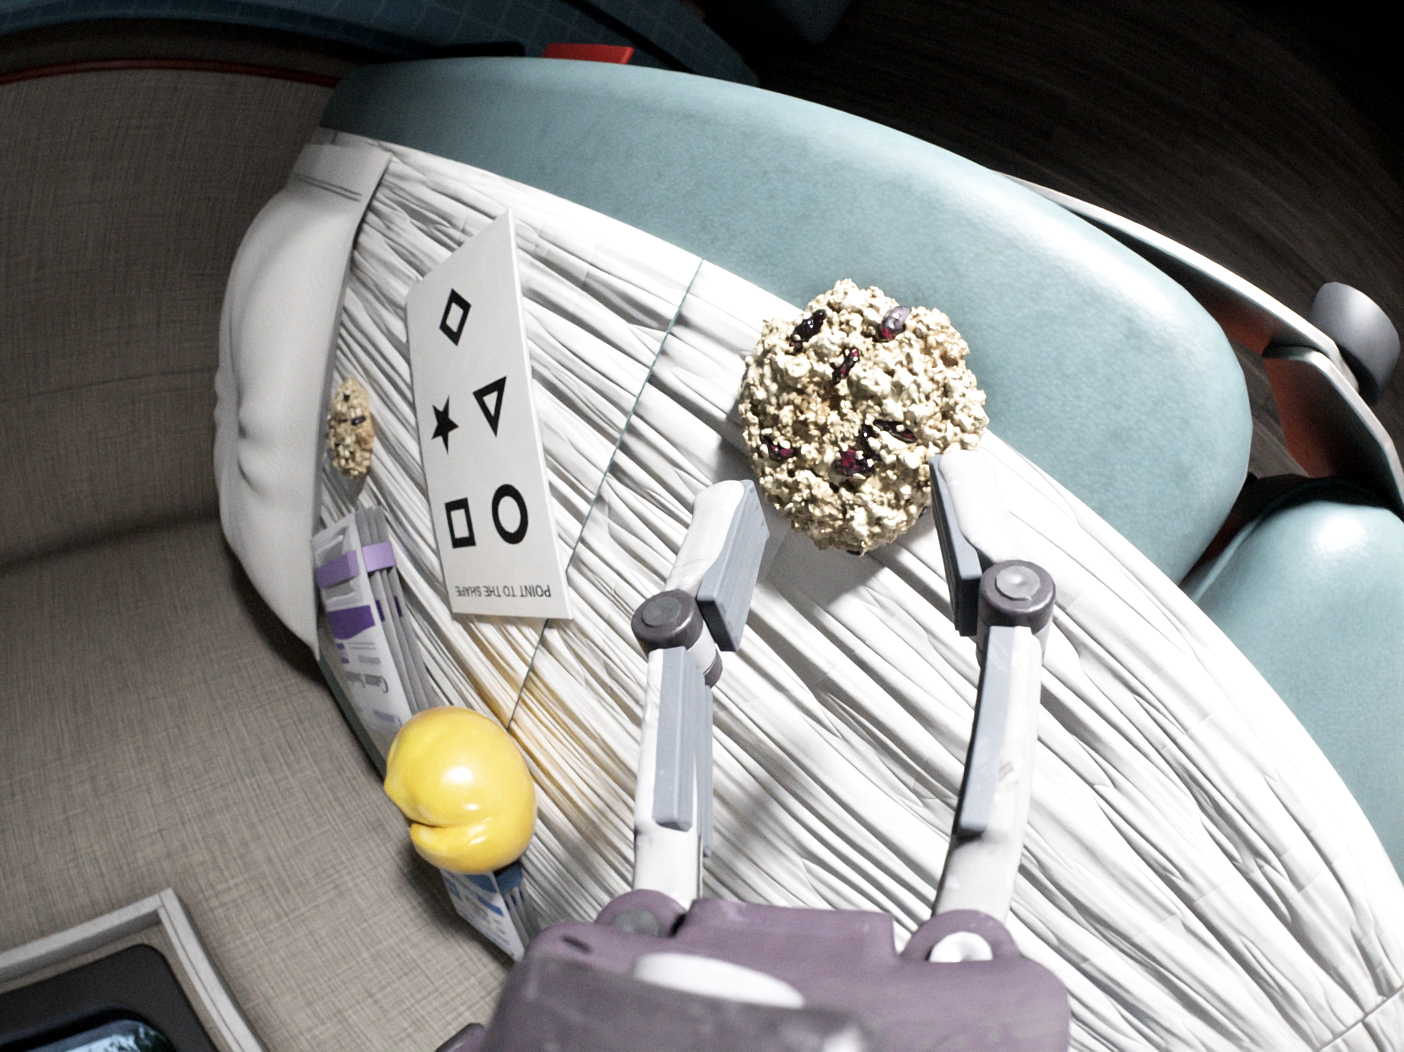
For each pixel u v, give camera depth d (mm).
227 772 436
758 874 209
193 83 279
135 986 193
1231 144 423
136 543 551
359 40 404
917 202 129
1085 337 114
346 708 503
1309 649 86
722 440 178
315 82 406
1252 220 452
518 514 241
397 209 271
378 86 282
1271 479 125
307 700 567
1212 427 99
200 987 230
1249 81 340
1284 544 96
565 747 264
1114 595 120
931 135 728
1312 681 86
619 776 245
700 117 158
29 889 164
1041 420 125
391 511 325
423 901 459
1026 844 144
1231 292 95
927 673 154
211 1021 228
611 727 240
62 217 238
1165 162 514
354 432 318
